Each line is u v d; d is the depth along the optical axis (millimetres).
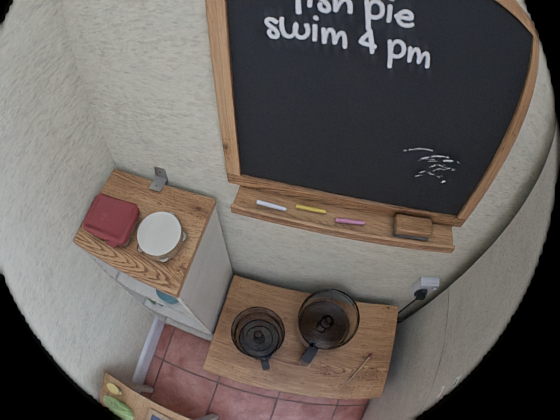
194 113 621
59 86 571
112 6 479
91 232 640
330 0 377
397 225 594
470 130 436
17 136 442
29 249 482
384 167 558
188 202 773
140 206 759
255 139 604
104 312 826
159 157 770
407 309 1097
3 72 345
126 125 719
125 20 497
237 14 430
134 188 800
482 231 622
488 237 632
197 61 528
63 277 622
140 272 628
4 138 392
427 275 842
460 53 357
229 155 647
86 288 734
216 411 981
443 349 591
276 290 1059
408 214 621
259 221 844
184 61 535
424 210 609
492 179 476
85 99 684
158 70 566
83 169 718
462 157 480
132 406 611
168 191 796
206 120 626
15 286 366
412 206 611
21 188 467
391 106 464
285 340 919
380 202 630
